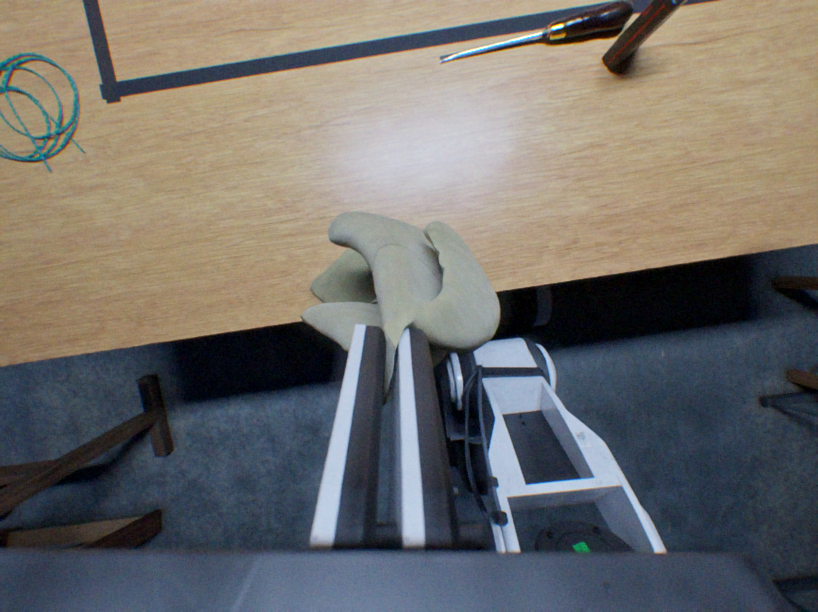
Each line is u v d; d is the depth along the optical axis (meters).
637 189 0.462
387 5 0.436
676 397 1.249
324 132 0.454
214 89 0.448
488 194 0.463
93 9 0.437
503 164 0.458
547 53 0.442
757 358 1.232
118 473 1.287
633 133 0.453
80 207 0.466
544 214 0.466
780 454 1.274
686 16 0.437
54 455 1.279
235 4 0.436
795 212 0.465
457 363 0.590
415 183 0.461
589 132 0.453
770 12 0.436
